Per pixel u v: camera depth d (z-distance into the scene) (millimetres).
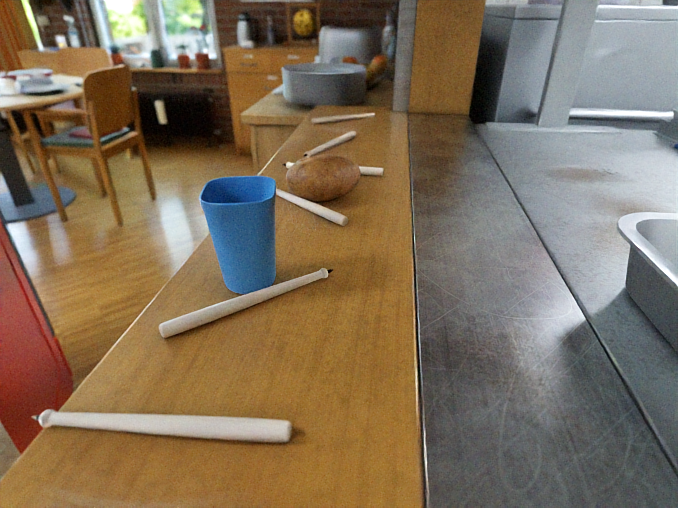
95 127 2273
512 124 962
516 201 603
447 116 1053
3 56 3778
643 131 939
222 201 406
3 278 1084
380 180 672
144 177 3284
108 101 2333
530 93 1039
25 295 1219
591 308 392
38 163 3553
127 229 2534
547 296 408
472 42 983
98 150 2339
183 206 2823
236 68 3373
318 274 424
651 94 1008
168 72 3863
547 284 425
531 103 1050
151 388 308
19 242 2391
